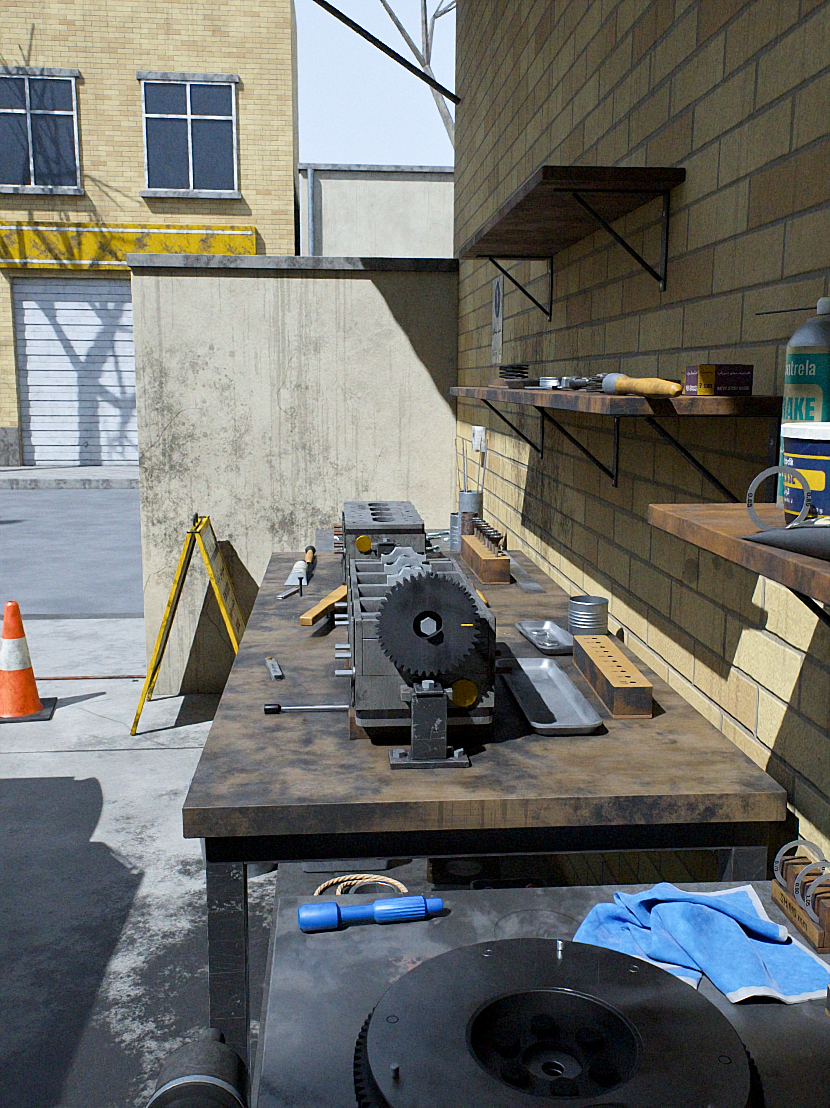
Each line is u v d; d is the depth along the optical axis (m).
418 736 1.176
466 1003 0.747
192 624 4.323
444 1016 0.732
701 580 1.445
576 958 0.806
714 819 1.117
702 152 1.433
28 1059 2.039
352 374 4.214
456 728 1.277
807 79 1.120
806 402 0.918
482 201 3.507
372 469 4.281
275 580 2.271
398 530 2.144
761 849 1.149
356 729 1.267
